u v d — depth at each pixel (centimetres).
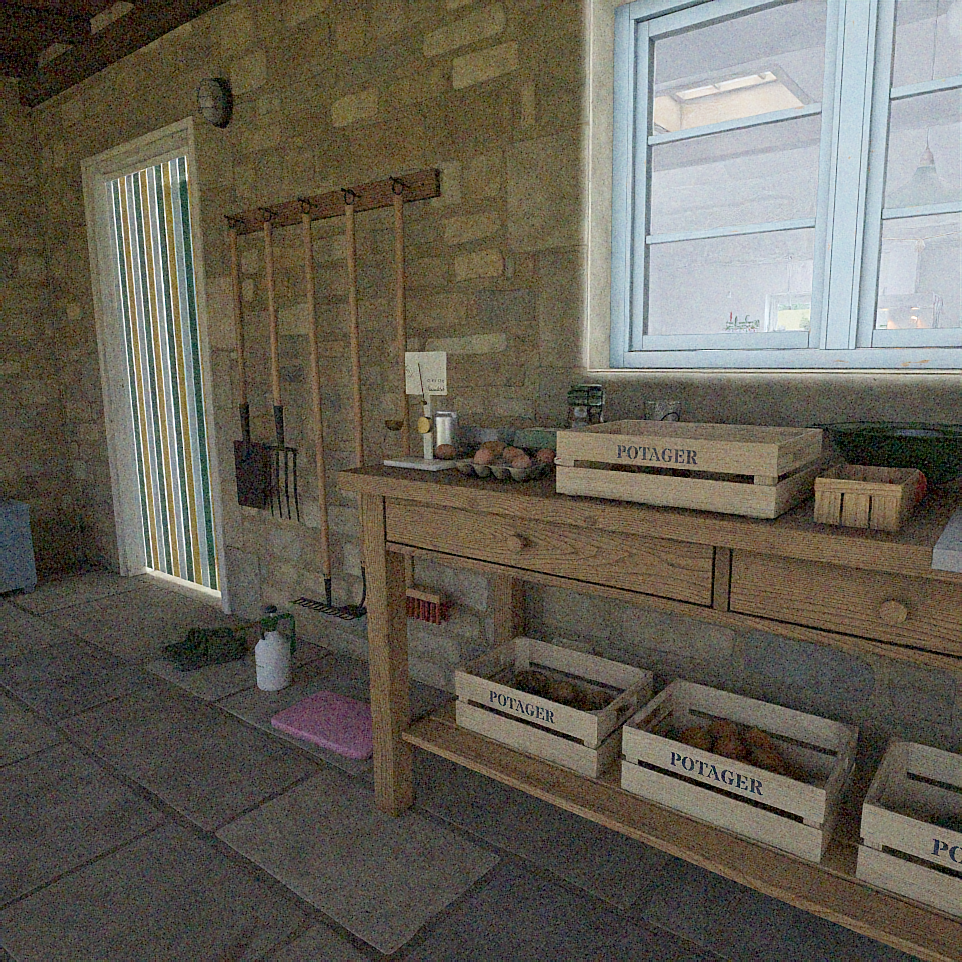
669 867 162.3
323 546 267.7
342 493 268.4
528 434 181.9
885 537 102.2
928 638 102.1
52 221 383.8
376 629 174.5
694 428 147.0
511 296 209.9
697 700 170.4
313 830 176.6
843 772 142.4
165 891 156.3
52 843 172.0
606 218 197.6
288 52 252.7
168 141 305.2
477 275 216.2
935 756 140.6
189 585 370.3
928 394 149.5
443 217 221.8
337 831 176.1
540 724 165.5
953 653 100.4
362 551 253.1
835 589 108.9
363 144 237.1
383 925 146.4
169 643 294.6
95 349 372.0
